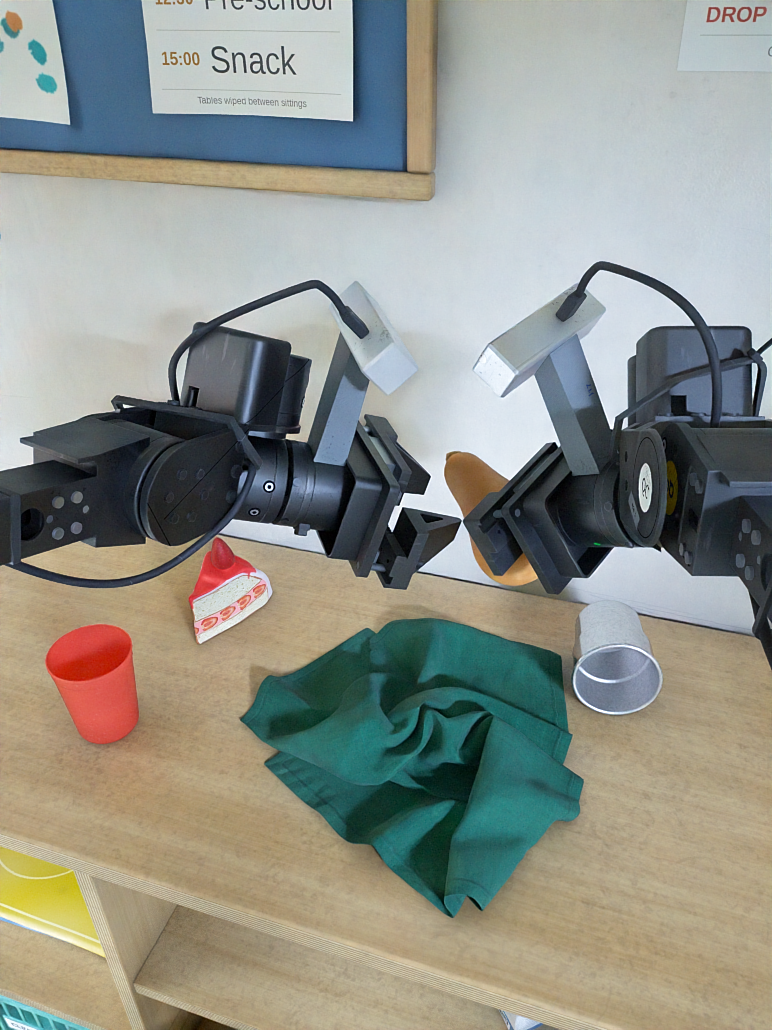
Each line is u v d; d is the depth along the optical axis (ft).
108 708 2.422
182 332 2.988
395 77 2.276
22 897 3.391
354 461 1.812
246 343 1.603
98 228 2.868
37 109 2.646
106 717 2.439
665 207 2.274
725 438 1.249
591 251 2.396
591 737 2.514
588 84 2.175
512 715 2.509
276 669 2.771
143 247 2.853
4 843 2.308
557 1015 1.885
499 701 2.536
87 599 3.083
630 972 1.946
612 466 1.677
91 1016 3.023
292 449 1.791
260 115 2.441
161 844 2.243
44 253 2.994
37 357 3.264
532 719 2.486
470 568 3.147
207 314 2.915
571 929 2.032
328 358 2.856
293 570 3.202
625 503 1.472
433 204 2.466
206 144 2.546
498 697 2.644
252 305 1.589
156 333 3.026
